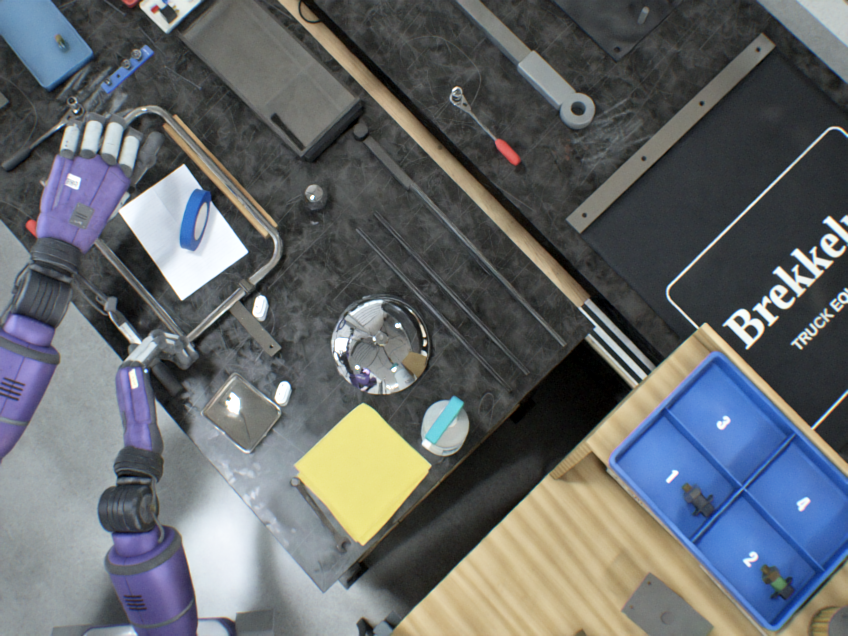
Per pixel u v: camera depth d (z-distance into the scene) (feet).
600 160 8.780
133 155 7.416
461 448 8.249
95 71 8.976
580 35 9.035
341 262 8.590
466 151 8.802
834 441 8.234
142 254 8.612
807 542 6.567
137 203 8.709
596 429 7.029
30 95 8.928
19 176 8.766
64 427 11.286
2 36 8.962
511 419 11.263
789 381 8.341
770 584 6.459
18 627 10.827
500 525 8.212
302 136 8.661
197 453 11.219
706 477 6.658
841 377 8.347
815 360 8.378
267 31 8.861
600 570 8.134
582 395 11.343
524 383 8.362
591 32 9.005
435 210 8.565
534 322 8.473
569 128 8.844
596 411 11.304
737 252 8.579
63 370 11.424
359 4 9.107
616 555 8.158
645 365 10.747
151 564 7.312
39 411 11.325
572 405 11.320
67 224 7.249
